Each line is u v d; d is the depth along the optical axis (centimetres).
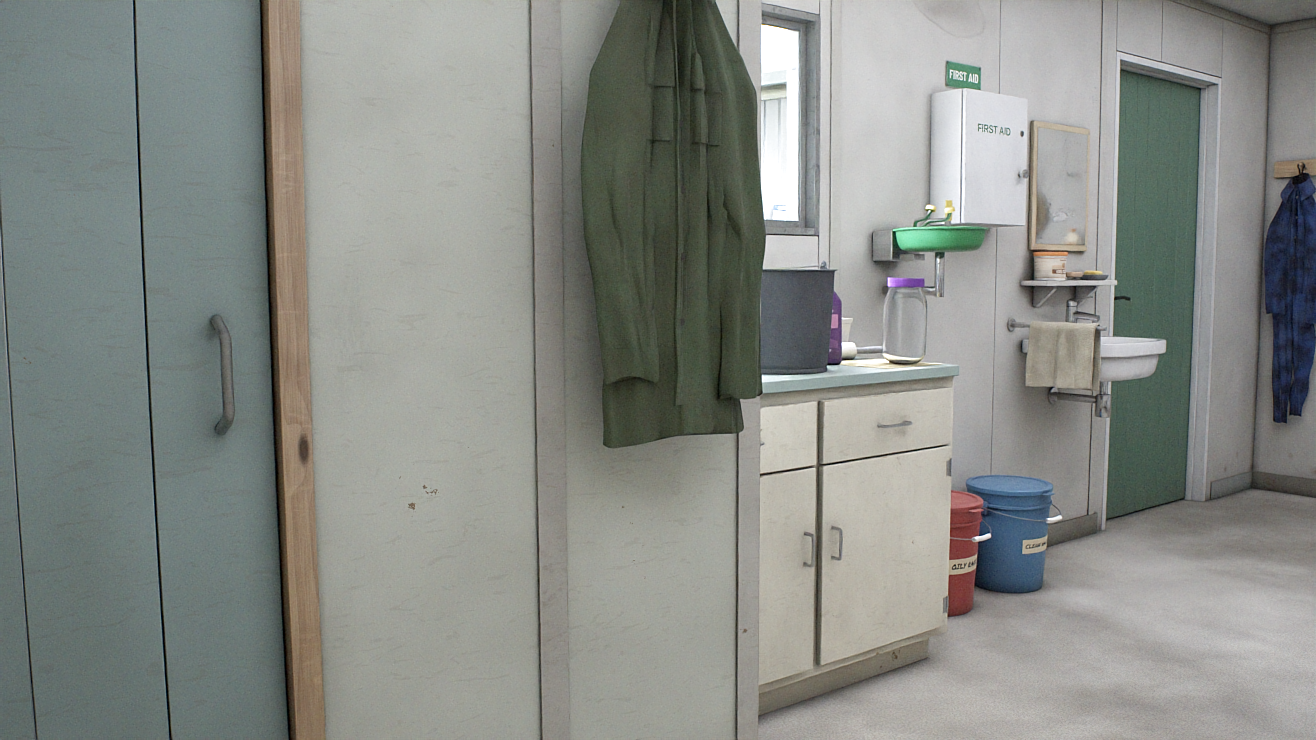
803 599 257.1
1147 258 469.7
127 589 124.1
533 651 157.7
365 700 142.1
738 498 179.7
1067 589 363.9
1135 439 474.6
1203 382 497.9
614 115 146.9
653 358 153.7
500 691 154.8
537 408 154.5
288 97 129.1
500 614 153.9
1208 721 253.3
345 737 140.7
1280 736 243.7
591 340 159.9
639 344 152.2
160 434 125.2
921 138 357.9
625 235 149.9
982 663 295.1
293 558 133.8
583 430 160.3
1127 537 435.2
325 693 138.6
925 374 278.7
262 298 131.3
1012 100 362.6
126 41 119.6
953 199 354.3
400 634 144.5
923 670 290.5
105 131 119.1
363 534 140.3
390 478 142.0
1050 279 391.3
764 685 254.1
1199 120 490.5
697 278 158.6
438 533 146.9
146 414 124.1
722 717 181.9
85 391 119.9
